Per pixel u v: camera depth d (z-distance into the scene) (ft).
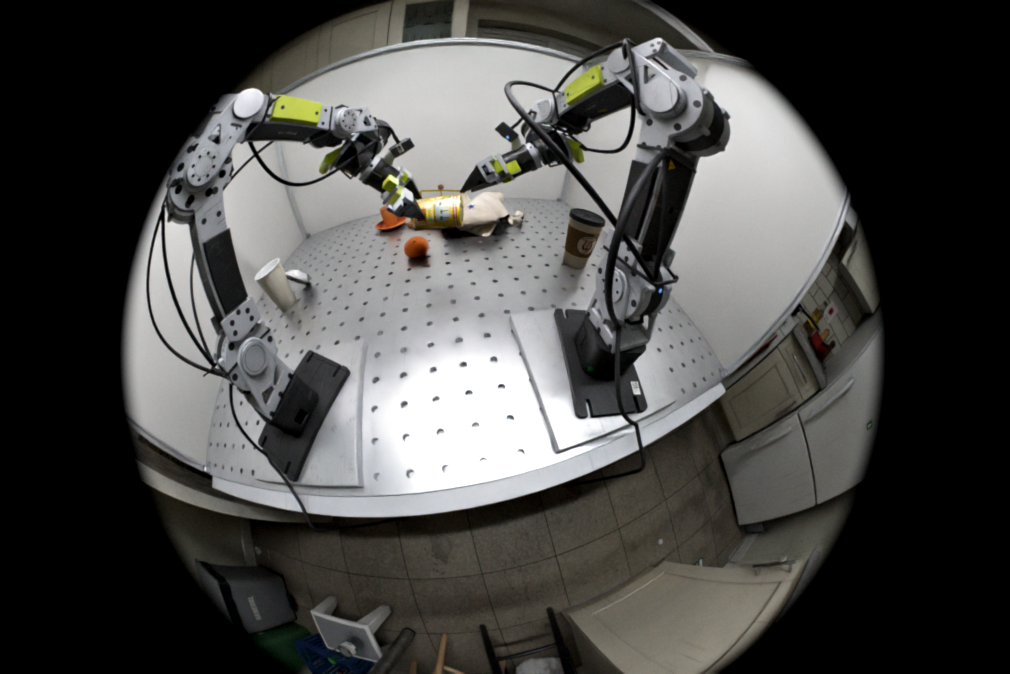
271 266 1.127
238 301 0.368
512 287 1.558
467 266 1.690
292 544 1.628
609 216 0.461
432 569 2.044
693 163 0.359
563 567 2.150
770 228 0.540
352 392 0.951
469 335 1.276
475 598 1.819
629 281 0.705
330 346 1.166
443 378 1.105
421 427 0.949
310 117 0.273
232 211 0.681
